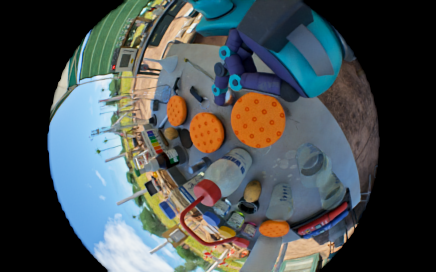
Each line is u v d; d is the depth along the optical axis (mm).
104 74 563
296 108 121
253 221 232
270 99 127
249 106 151
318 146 106
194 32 712
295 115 126
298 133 129
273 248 133
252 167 201
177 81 262
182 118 269
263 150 179
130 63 659
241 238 181
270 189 183
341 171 64
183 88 268
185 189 226
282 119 124
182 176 390
